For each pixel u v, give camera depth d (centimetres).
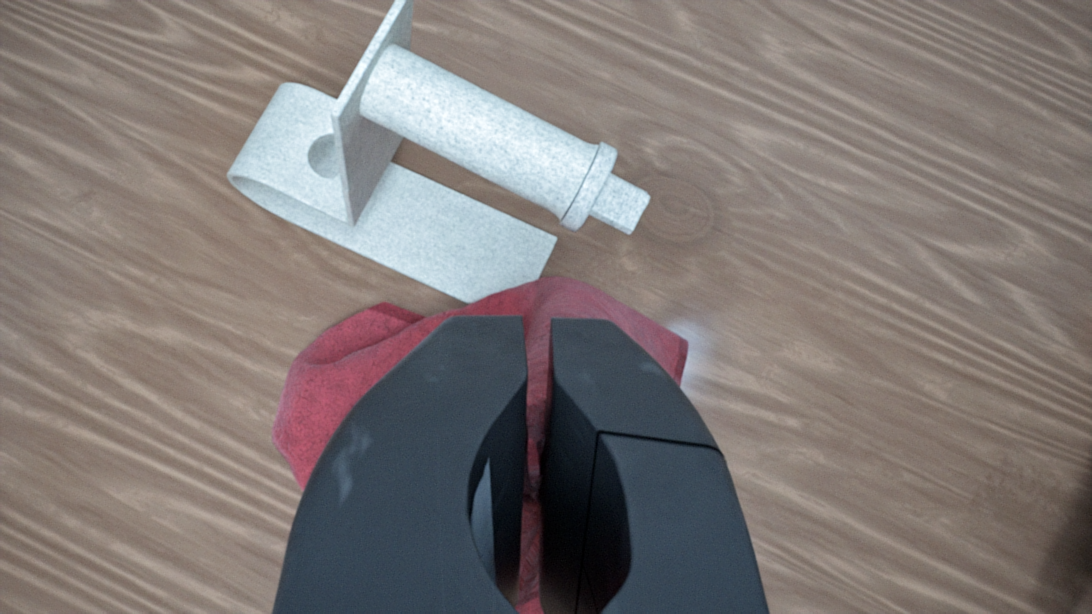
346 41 39.2
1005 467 36.2
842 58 40.4
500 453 14.1
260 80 38.6
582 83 39.4
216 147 37.7
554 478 15.7
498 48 39.6
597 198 23.5
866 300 37.7
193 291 36.1
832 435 36.2
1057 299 38.2
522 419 14.9
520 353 15.2
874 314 37.5
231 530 33.9
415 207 37.3
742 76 39.9
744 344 36.9
